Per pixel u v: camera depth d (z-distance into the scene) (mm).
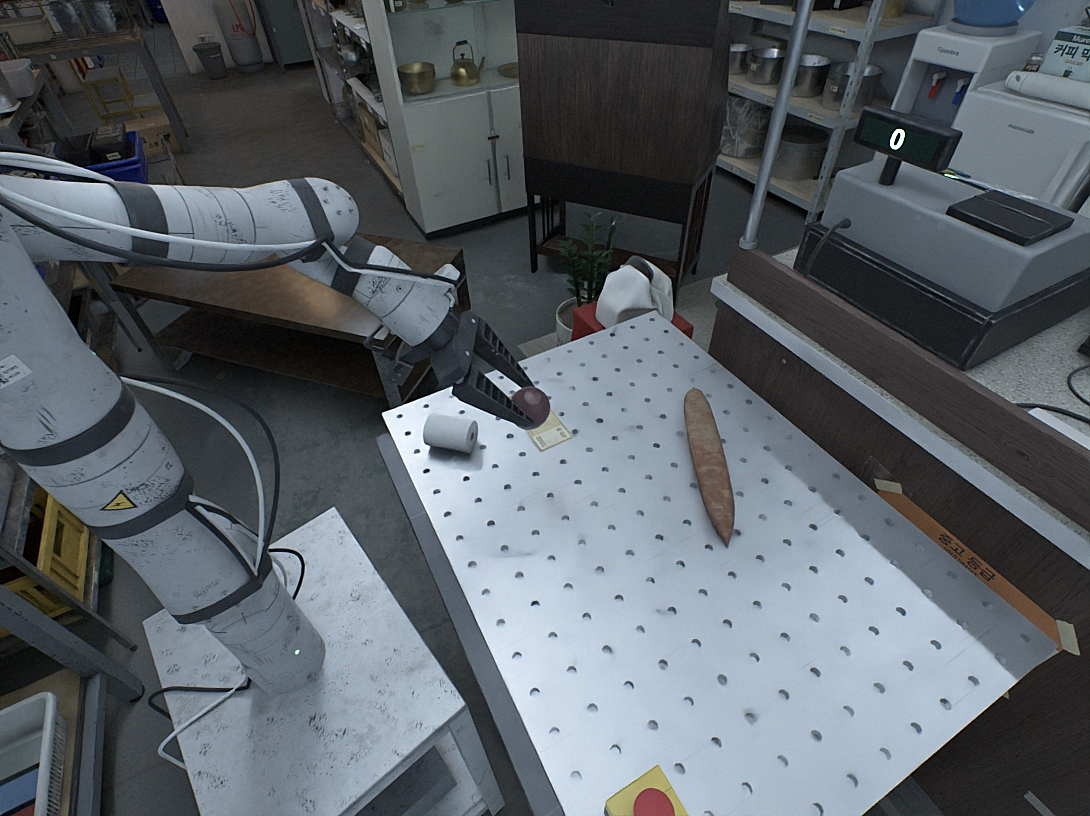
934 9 2590
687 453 965
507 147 2986
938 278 893
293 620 743
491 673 719
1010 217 817
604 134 2217
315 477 1957
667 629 748
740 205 3320
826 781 620
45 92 2940
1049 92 1955
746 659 716
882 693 682
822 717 666
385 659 832
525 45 2147
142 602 1643
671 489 912
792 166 3182
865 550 820
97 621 1416
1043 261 799
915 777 1125
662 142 2127
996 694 676
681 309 2590
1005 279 808
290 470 1984
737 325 1136
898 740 646
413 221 3298
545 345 2437
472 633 757
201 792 720
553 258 2964
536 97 2256
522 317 2593
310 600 904
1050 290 873
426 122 2715
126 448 461
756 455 956
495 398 722
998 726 905
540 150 2397
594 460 962
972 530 826
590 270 1944
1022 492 730
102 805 1286
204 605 592
